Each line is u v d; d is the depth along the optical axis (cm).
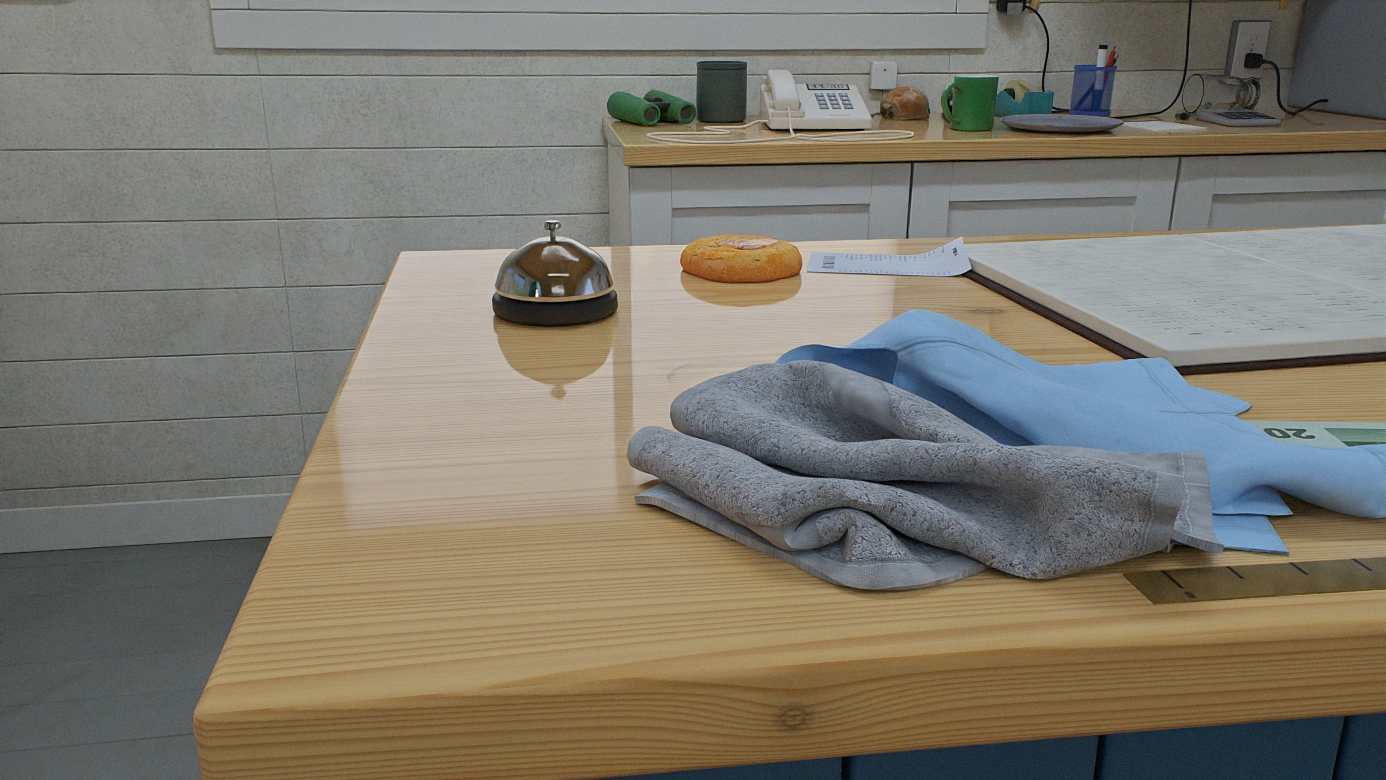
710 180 196.2
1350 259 87.5
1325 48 241.1
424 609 40.0
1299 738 44.9
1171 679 39.3
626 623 39.1
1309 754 45.2
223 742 34.7
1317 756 45.3
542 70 230.4
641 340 71.4
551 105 232.9
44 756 181.4
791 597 40.9
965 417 55.3
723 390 54.9
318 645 37.8
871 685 37.6
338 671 36.3
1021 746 43.1
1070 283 80.2
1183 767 44.5
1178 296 76.7
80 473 243.6
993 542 42.3
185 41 219.4
